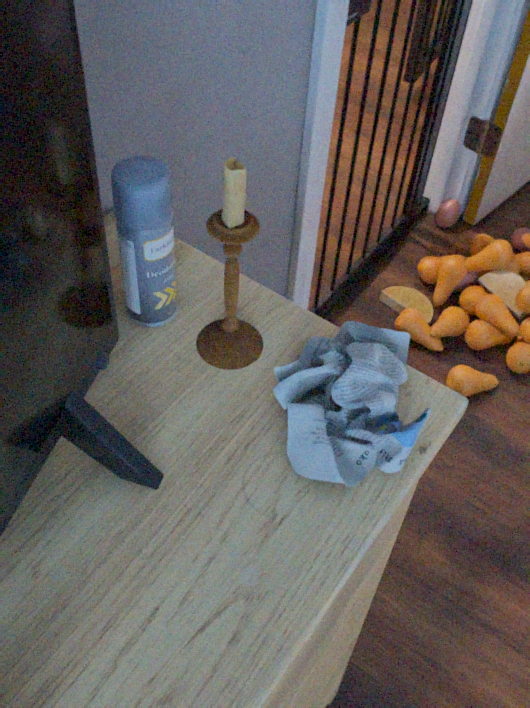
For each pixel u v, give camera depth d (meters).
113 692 0.492
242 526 0.573
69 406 0.540
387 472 0.595
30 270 0.438
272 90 0.963
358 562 0.563
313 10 0.953
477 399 1.690
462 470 1.569
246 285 0.735
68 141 0.441
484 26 1.699
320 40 0.982
